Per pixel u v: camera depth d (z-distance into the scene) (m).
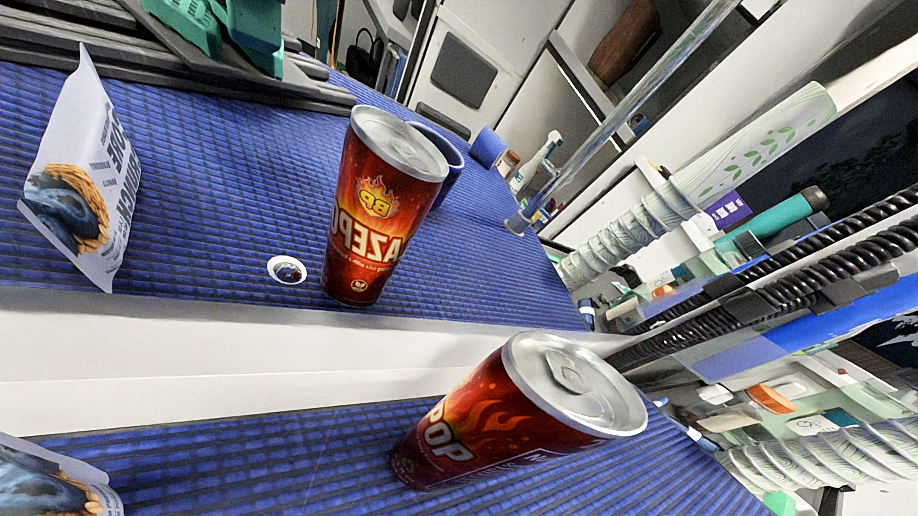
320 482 0.143
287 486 0.136
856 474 0.276
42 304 0.094
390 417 0.188
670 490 0.254
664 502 0.237
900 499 0.549
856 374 0.659
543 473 0.206
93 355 0.125
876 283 0.225
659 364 0.587
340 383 0.229
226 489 0.125
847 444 0.278
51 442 0.113
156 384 0.160
